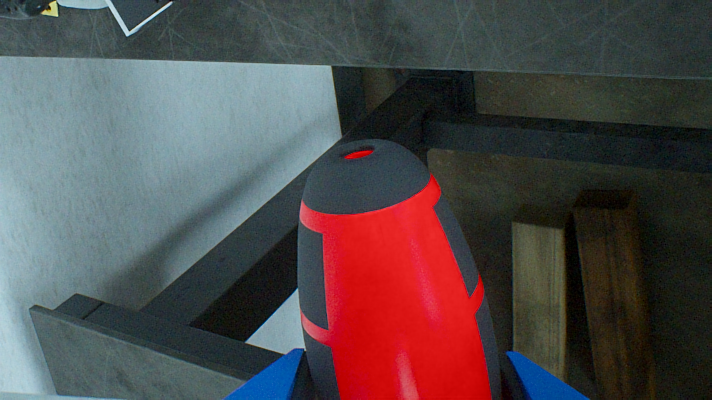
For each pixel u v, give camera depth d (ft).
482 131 4.230
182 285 3.298
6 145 3.121
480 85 4.717
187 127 3.936
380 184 0.423
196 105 3.977
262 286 3.363
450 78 4.769
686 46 1.282
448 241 0.430
